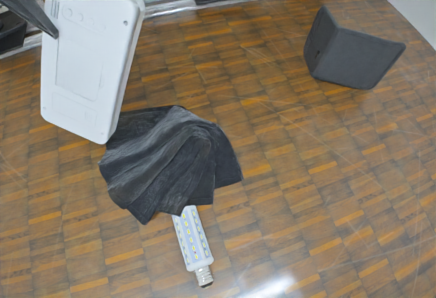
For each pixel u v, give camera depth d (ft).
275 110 1.471
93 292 0.999
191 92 1.514
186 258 1.019
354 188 1.258
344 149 1.363
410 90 1.601
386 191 1.254
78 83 0.769
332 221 1.176
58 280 1.011
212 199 1.162
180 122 1.161
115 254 1.078
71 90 0.788
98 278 1.027
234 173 1.213
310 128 1.420
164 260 1.076
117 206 1.179
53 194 1.191
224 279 1.048
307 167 1.306
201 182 1.169
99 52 0.697
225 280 1.047
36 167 1.254
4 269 1.008
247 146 1.353
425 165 1.332
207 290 1.026
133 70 1.585
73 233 1.110
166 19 1.837
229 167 1.215
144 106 1.455
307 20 1.895
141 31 1.766
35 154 1.289
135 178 1.144
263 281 1.048
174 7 1.825
